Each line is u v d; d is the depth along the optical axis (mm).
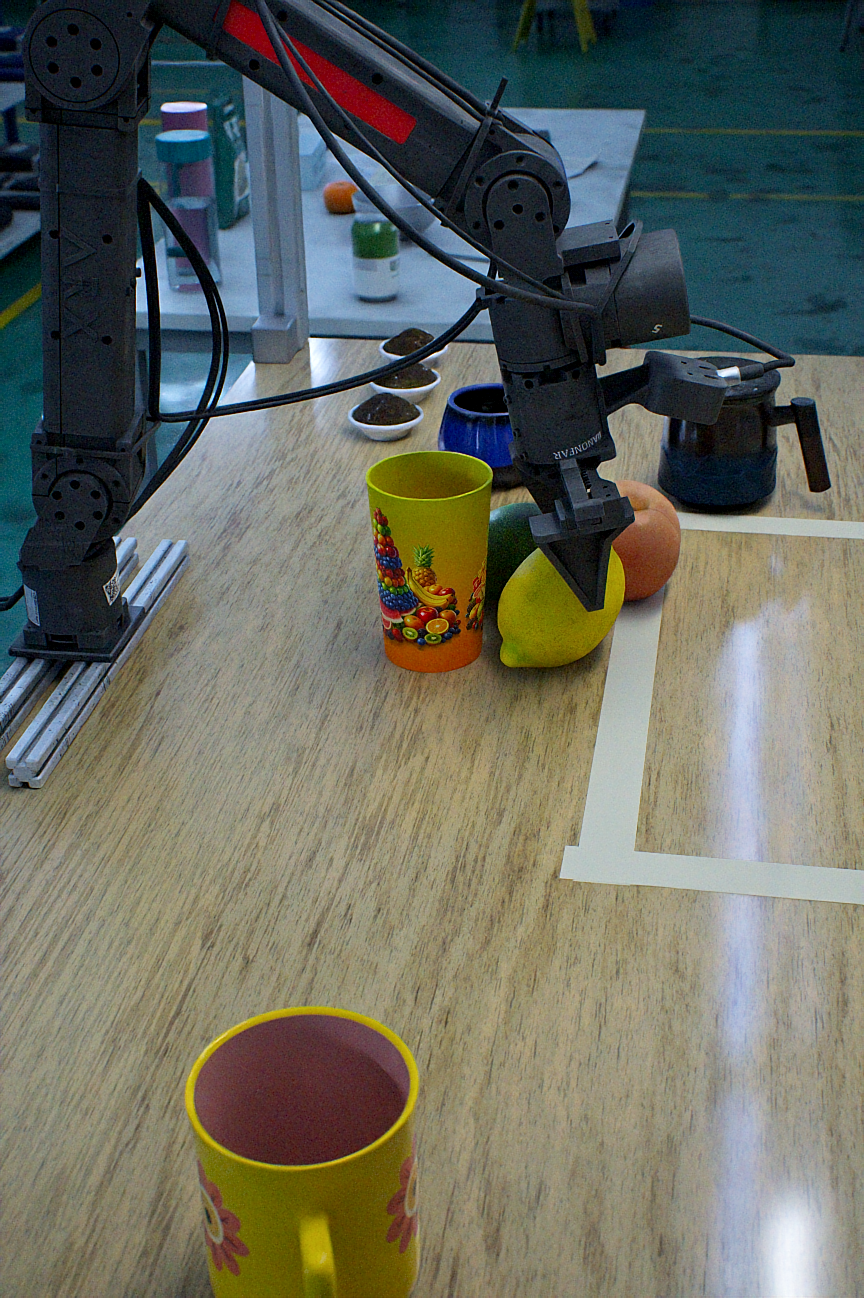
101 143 961
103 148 962
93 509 1053
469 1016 829
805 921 888
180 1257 704
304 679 1121
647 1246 704
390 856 946
